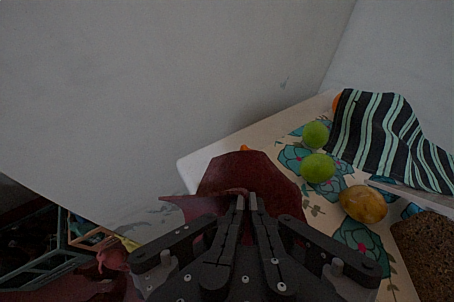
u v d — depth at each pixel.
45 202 1.037
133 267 0.069
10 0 0.116
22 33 0.135
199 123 0.380
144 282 0.066
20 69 0.150
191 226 0.098
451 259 0.130
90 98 0.216
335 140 0.342
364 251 0.195
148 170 0.380
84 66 0.189
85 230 0.746
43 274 0.683
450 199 0.182
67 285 0.749
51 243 0.795
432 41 0.319
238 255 0.075
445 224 0.140
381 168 0.267
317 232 0.086
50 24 0.145
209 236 0.104
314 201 0.246
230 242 0.076
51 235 0.821
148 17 0.196
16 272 0.564
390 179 0.274
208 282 0.053
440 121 0.366
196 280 0.062
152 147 0.343
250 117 0.489
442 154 0.313
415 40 0.346
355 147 0.322
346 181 0.272
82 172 0.279
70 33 0.160
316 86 0.620
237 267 0.068
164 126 0.327
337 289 0.059
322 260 0.074
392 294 0.160
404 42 0.368
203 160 0.302
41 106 0.184
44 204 1.040
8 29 0.126
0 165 0.189
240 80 0.367
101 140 0.265
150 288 0.063
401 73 0.404
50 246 0.780
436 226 0.149
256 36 0.312
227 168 0.222
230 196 0.165
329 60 0.547
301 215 0.225
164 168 0.410
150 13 0.194
